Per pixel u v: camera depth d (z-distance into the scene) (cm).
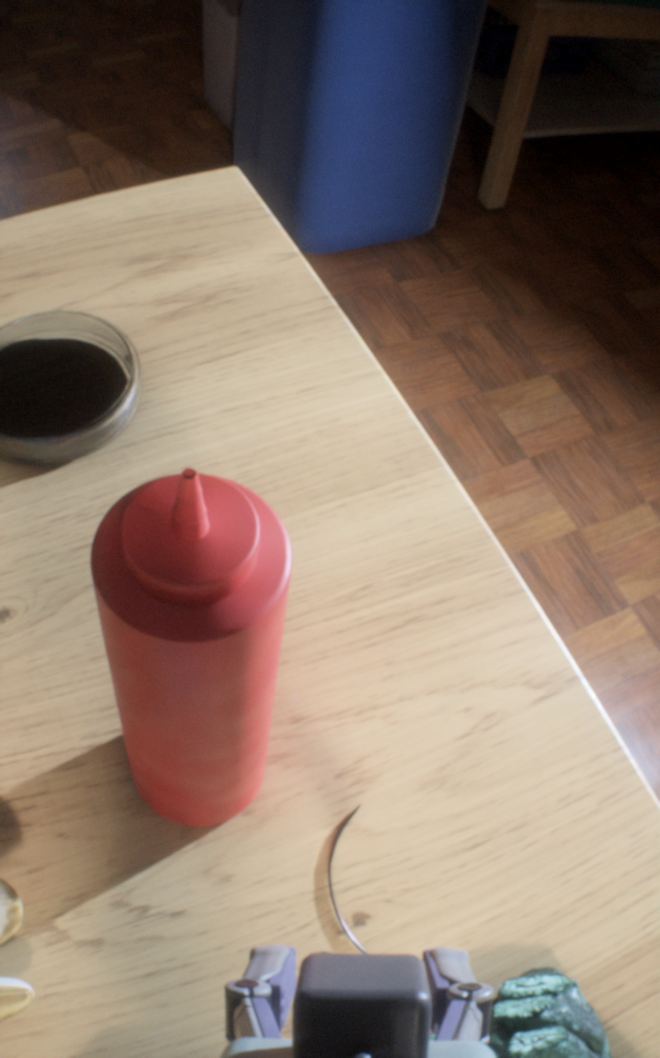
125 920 33.9
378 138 158.7
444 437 152.9
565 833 37.9
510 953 34.6
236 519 24.8
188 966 33.1
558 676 42.4
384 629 42.9
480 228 188.9
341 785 38.3
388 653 42.2
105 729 38.6
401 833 37.3
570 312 176.0
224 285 55.4
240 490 25.4
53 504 44.9
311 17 136.8
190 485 22.8
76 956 32.7
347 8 132.9
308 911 35.0
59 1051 30.2
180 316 53.5
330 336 53.7
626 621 135.9
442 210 191.2
